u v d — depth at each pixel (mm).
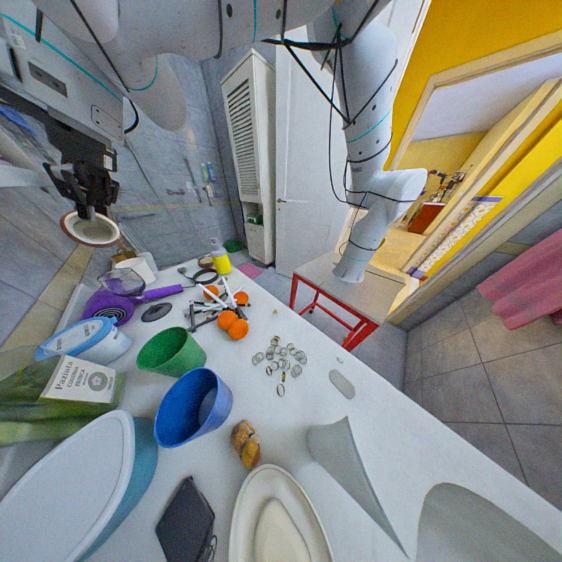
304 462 170
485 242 693
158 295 387
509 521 150
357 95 260
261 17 157
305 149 975
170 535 127
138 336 308
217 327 330
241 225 2469
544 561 143
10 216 338
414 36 601
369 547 130
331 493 153
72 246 495
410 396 767
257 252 1981
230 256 2429
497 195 1217
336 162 921
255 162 1203
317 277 619
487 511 162
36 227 394
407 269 2003
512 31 940
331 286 564
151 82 181
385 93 257
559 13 839
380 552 128
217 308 358
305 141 949
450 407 553
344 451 97
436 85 1220
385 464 169
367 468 167
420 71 1239
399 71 650
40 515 112
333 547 130
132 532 134
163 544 124
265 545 118
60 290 342
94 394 181
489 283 609
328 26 206
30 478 125
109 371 216
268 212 1521
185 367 210
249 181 1381
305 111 864
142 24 134
